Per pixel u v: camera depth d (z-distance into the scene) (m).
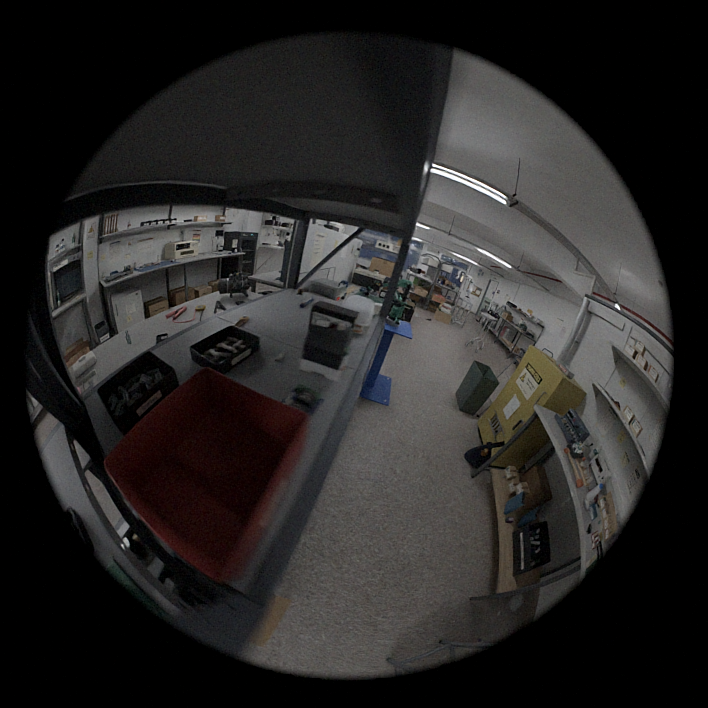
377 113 0.079
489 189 1.143
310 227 1.118
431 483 1.301
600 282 0.925
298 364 0.514
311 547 0.773
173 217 1.832
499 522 0.812
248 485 0.228
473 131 0.801
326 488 1.146
